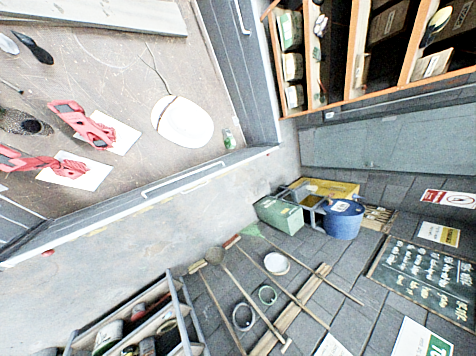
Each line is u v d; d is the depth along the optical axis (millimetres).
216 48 721
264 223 2336
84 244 1116
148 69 623
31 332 1103
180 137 760
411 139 1390
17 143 491
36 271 1006
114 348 1073
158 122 687
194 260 1851
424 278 1178
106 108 587
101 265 1235
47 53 451
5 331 1014
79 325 1290
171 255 1620
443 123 1197
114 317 1301
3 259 376
